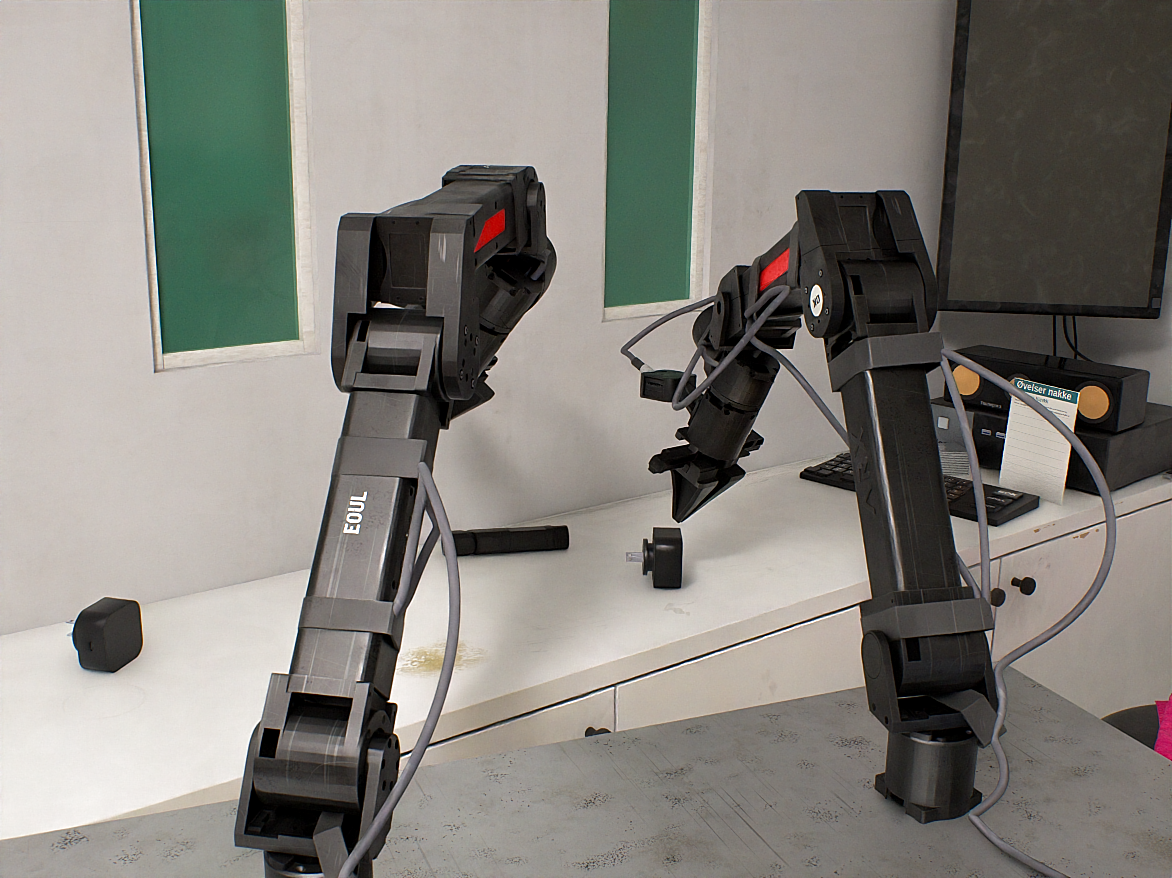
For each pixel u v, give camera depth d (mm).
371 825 678
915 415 899
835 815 861
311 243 1316
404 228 811
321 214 1303
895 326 911
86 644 1100
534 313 1494
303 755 696
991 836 823
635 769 920
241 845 703
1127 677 1785
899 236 944
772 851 818
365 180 1325
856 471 919
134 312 1206
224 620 1232
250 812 719
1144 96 1753
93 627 1095
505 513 1530
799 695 1333
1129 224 1798
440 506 735
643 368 1317
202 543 1298
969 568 1481
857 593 1357
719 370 1053
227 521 1310
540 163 1454
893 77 1790
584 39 1455
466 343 814
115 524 1238
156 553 1270
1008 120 1790
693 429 1255
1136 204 1790
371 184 1330
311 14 1250
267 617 1241
